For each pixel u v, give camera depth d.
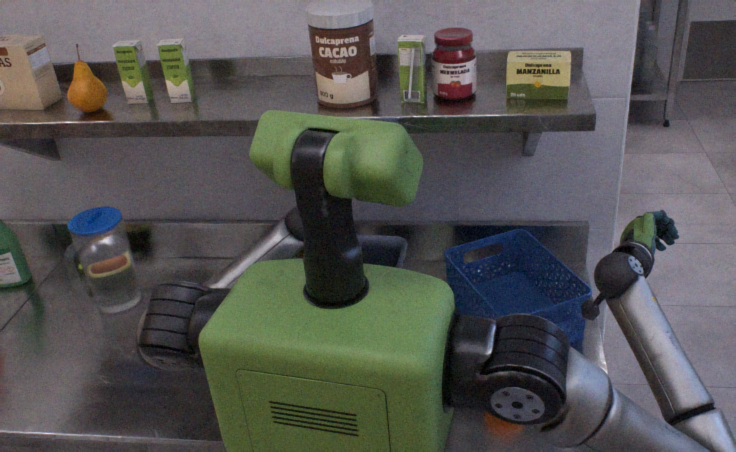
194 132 1.407
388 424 0.828
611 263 1.114
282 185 0.811
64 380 1.482
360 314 0.852
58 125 1.436
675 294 2.969
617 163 1.596
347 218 0.851
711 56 4.754
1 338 1.614
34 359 1.545
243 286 0.916
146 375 1.478
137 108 1.466
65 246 1.868
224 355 0.843
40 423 1.384
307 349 0.814
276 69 1.564
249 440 0.910
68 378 1.487
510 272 1.674
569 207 1.665
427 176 1.669
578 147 1.588
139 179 1.768
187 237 1.806
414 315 0.843
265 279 0.926
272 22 1.528
